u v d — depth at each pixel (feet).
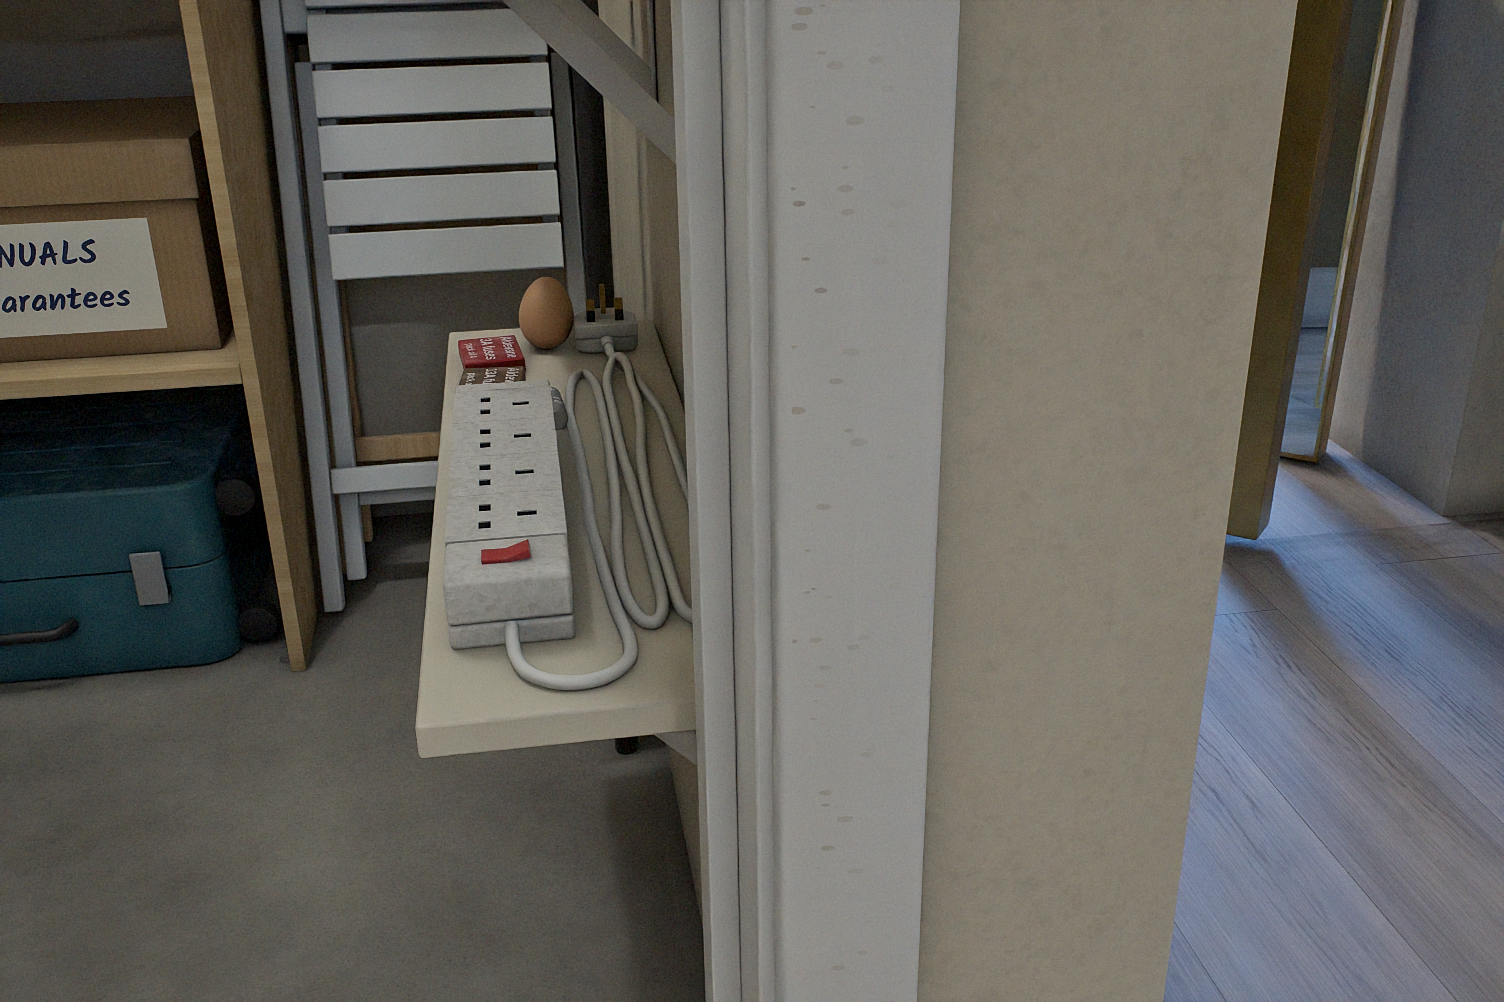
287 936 3.977
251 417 4.871
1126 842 1.739
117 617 5.189
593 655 2.299
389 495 5.731
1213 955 3.850
